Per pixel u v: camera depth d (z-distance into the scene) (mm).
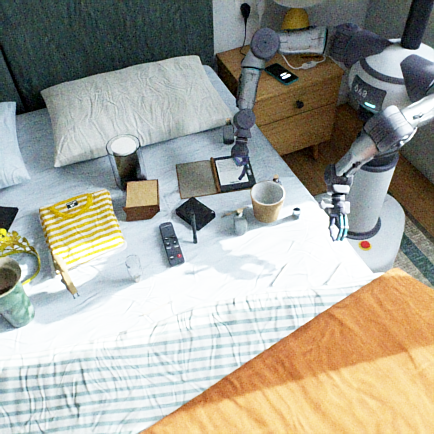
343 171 1265
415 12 1226
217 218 1504
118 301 1322
